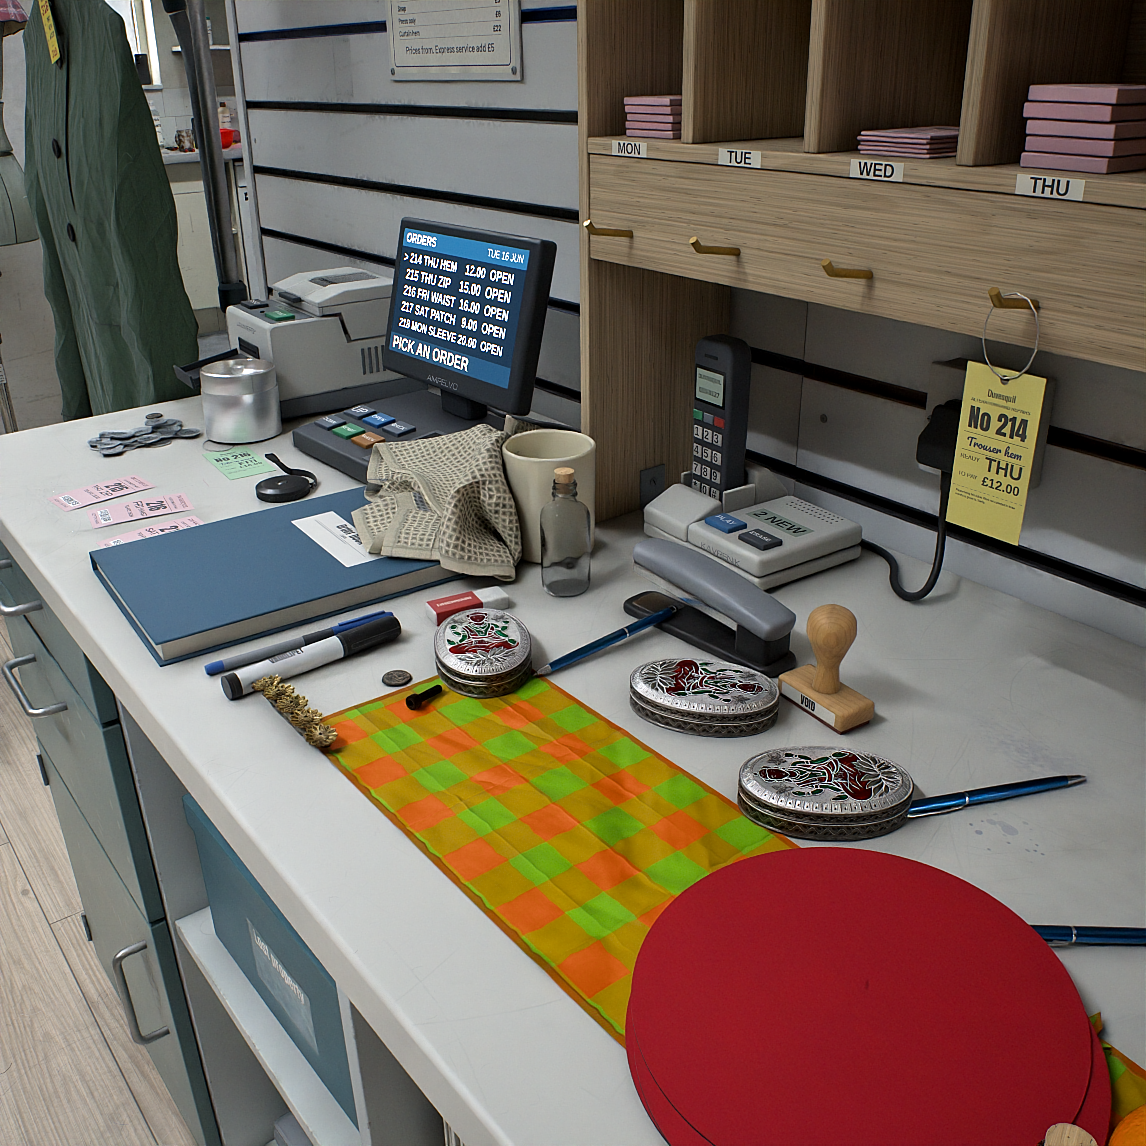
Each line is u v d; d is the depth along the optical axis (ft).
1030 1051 1.492
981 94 1.979
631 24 2.809
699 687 2.341
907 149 2.213
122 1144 4.695
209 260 18.146
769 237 2.461
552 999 1.656
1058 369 2.596
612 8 2.758
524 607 2.837
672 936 1.723
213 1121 4.110
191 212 17.700
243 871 3.051
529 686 2.477
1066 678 2.476
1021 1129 1.386
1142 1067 1.513
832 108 2.289
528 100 3.890
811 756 2.105
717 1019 1.574
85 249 4.675
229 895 3.285
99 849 4.095
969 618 2.746
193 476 3.763
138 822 3.495
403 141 4.621
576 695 2.446
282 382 4.218
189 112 18.903
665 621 2.700
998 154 2.069
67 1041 5.207
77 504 3.535
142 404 4.672
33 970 5.626
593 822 2.034
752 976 1.642
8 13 8.121
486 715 2.372
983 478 2.116
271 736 2.312
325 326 4.240
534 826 2.026
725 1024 1.565
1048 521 2.729
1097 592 2.674
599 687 2.475
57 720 4.030
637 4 2.800
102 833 3.910
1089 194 1.858
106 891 4.279
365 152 4.897
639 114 2.793
